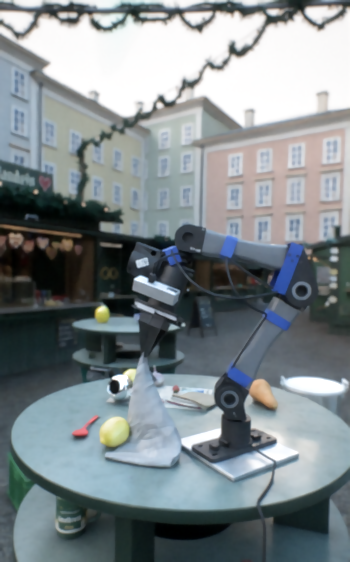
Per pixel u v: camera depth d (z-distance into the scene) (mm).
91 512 1000
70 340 6026
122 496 657
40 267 7371
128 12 4550
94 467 754
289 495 668
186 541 897
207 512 621
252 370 799
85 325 2844
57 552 854
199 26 4558
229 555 854
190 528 1271
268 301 20752
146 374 831
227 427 813
